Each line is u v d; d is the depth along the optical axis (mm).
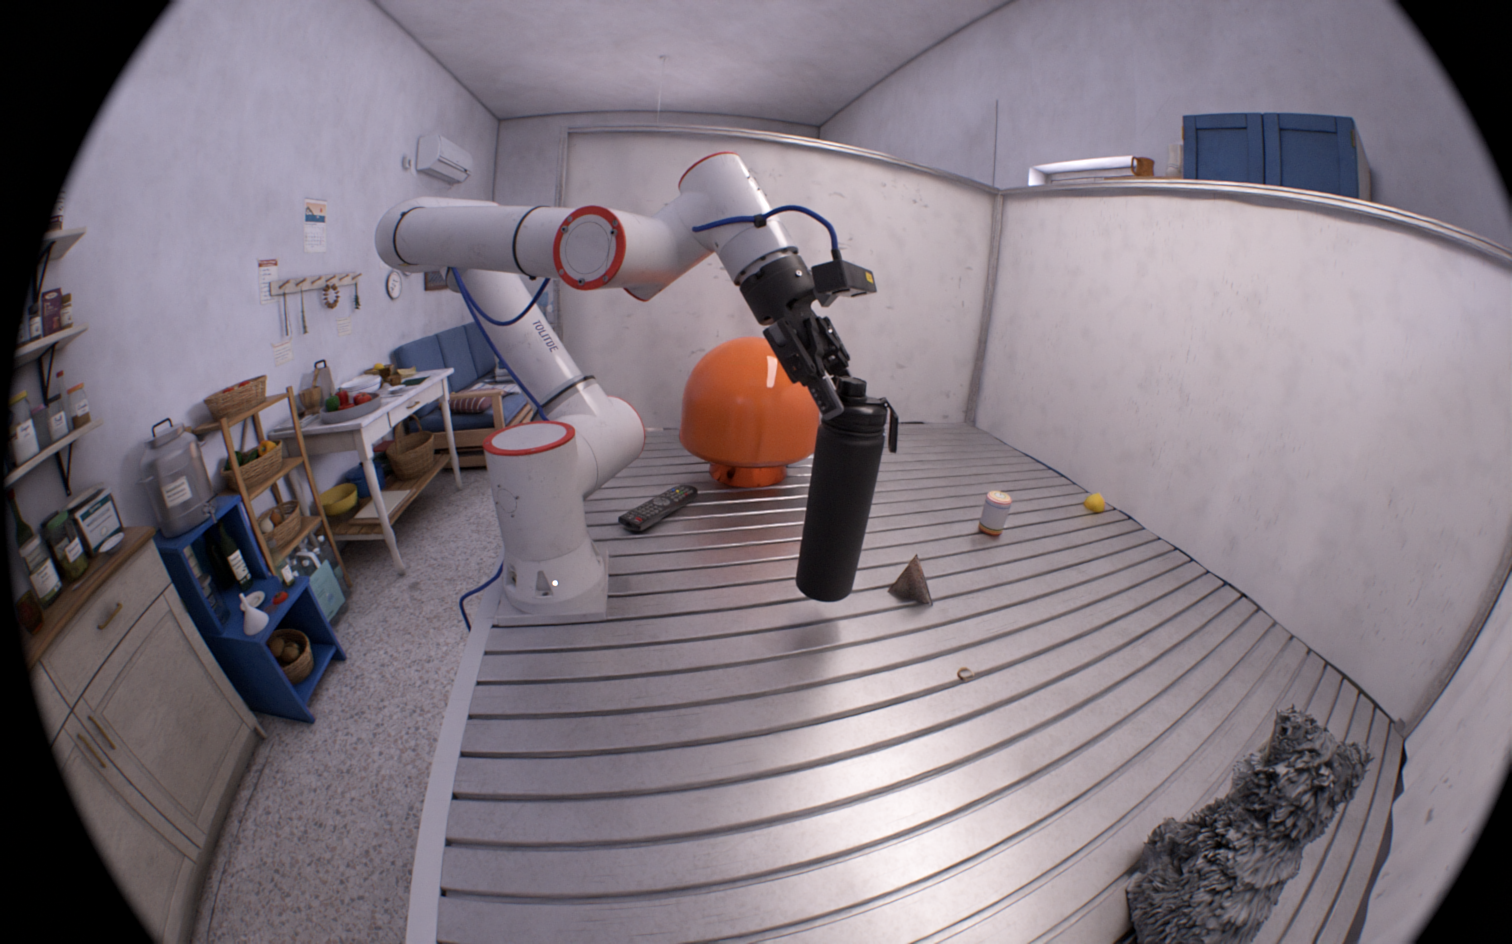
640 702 442
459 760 326
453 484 2640
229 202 672
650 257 400
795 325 431
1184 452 768
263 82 535
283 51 537
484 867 239
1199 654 494
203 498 667
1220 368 659
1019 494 1006
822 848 309
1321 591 441
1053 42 1378
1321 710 323
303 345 1430
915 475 1064
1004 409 1361
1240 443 634
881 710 455
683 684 473
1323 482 451
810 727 432
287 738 794
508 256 378
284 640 1018
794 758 396
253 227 870
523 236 364
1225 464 675
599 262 357
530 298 587
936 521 861
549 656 480
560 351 600
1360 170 322
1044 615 605
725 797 351
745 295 452
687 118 4101
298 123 890
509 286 555
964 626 586
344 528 1583
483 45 1909
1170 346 777
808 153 1027
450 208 381
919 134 2720
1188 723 386
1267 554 578
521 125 3593
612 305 1072
